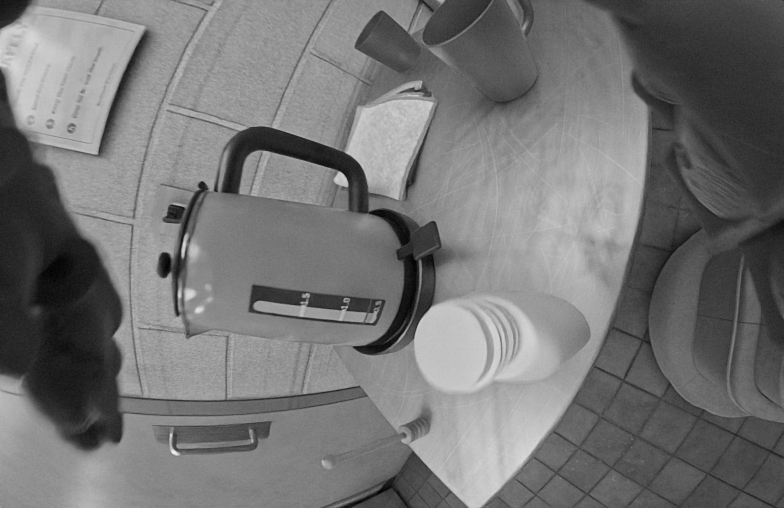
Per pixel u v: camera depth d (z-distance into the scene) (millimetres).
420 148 275
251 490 527
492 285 176
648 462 307
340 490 836
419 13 440
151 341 315
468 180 211
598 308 109
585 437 520
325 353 564
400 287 210
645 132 89
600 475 414
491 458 135
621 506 296
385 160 287
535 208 156
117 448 258
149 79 217
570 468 510
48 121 121
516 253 164
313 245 173
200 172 317
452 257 213
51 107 117
